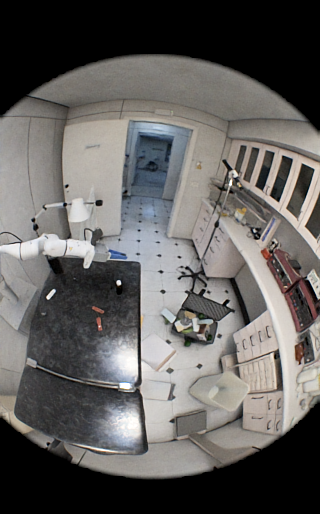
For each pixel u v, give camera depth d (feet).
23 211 3.057
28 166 2.354
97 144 3.988
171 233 8.452
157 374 3.672
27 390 0.838
